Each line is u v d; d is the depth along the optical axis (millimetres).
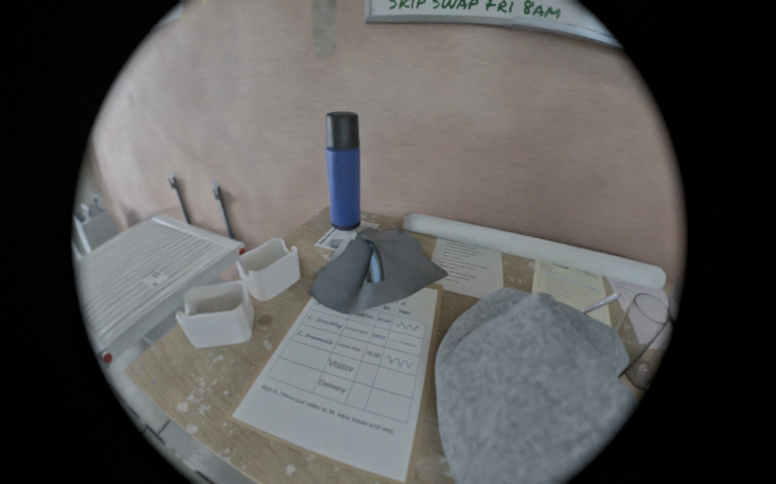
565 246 552
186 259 924
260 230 1036
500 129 560
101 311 679
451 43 512
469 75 531
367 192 766
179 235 1048
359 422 295
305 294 472
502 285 508
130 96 966
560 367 213
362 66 601
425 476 252
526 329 249
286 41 632
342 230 652
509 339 256
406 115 621
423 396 324
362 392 326
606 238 577
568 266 553
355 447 271
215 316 342
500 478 177
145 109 964
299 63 650
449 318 438
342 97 656
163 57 798
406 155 669
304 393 320
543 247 558
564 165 543
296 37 618
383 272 449
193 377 328
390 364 360
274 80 699
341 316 427
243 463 250
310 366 352
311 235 636
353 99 648
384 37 552
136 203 1377
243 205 1002
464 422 228
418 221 637
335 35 585
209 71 760
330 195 618
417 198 716
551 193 582
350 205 619
